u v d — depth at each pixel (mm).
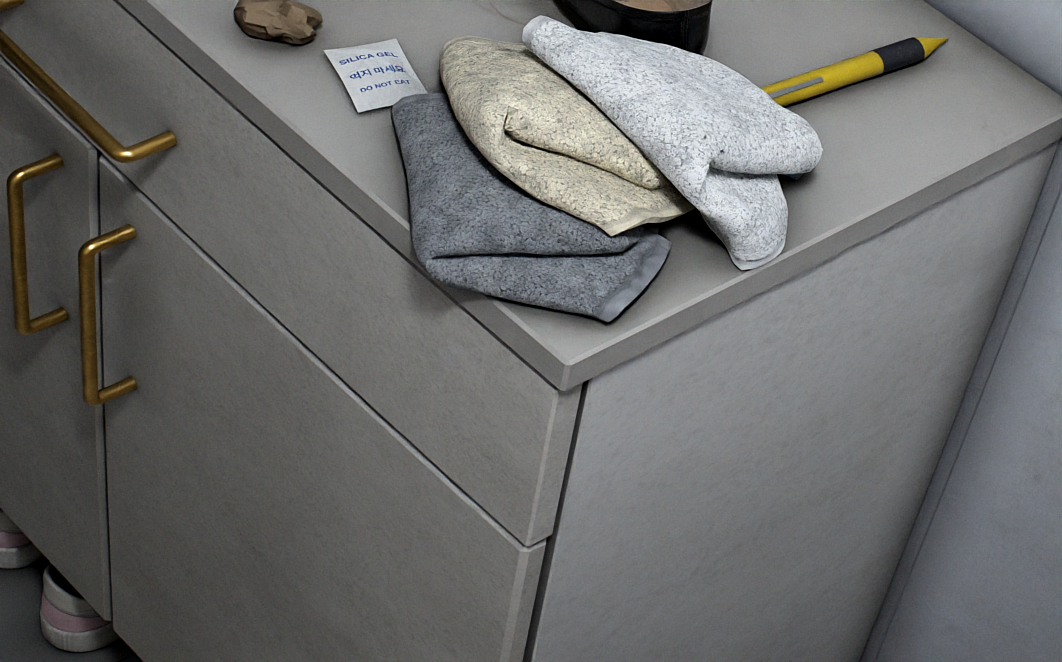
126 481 1754
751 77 1427
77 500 1848
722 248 1316
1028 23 1451
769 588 1623
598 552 1413
